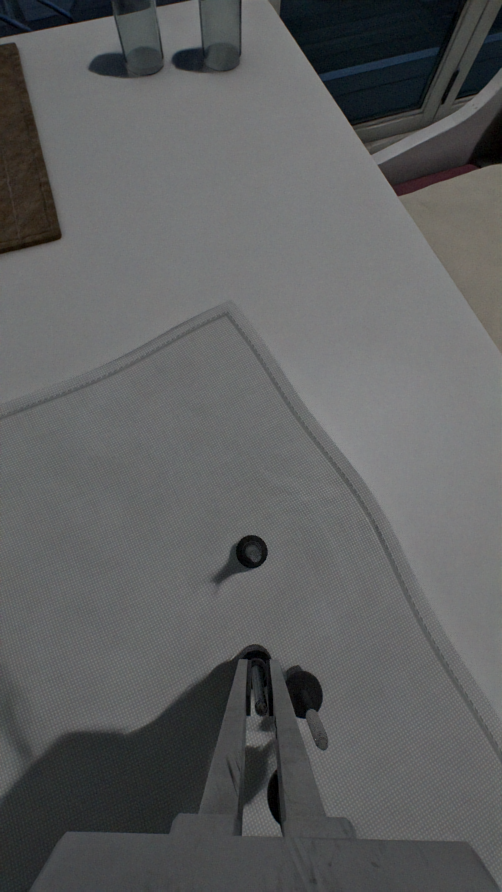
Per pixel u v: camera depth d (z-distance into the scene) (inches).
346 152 11.82
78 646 7.37
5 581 7.73
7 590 7.68
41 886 1.98
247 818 6.56
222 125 12.15
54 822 6.51
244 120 12.24
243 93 12.66
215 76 12.93
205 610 7.60
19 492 8.31
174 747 6.87
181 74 12.94
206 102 12.50
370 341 9.66
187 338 9.58
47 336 9.60
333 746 6.90
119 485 8.39
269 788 5.31
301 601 7.67
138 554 7.93
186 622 7.53
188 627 7.50
